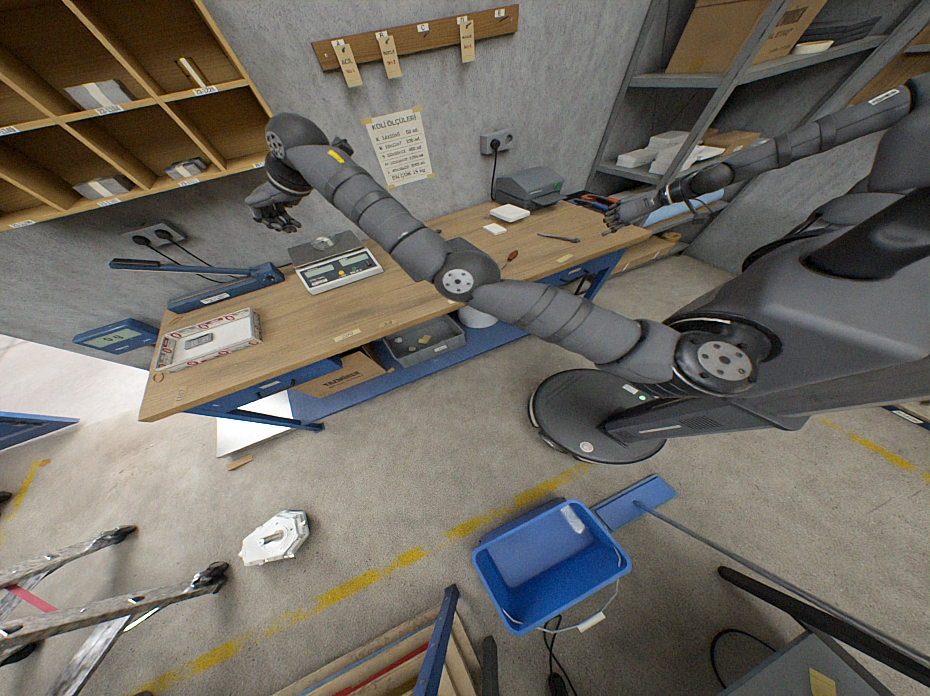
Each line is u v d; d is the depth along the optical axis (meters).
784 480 1.050
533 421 1.175
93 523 1.287
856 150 1.169
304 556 1.091
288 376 0.876
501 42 0.833
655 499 1.045
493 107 0.981
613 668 0.807
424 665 0.606
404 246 0.324
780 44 0.907
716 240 1.796
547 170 1.125
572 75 0.996
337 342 0.811
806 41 0.972
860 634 0.572
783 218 1.476
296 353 0.803
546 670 0.821
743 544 0.947
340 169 0.305
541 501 1.109
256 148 0.811
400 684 0.626
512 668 0.832
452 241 1.114
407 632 0.839
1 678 0.969
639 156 1.272
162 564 1.138
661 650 0.817
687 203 0.608
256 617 0.988
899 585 0.840
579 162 1.354
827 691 0.613
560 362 1.540
